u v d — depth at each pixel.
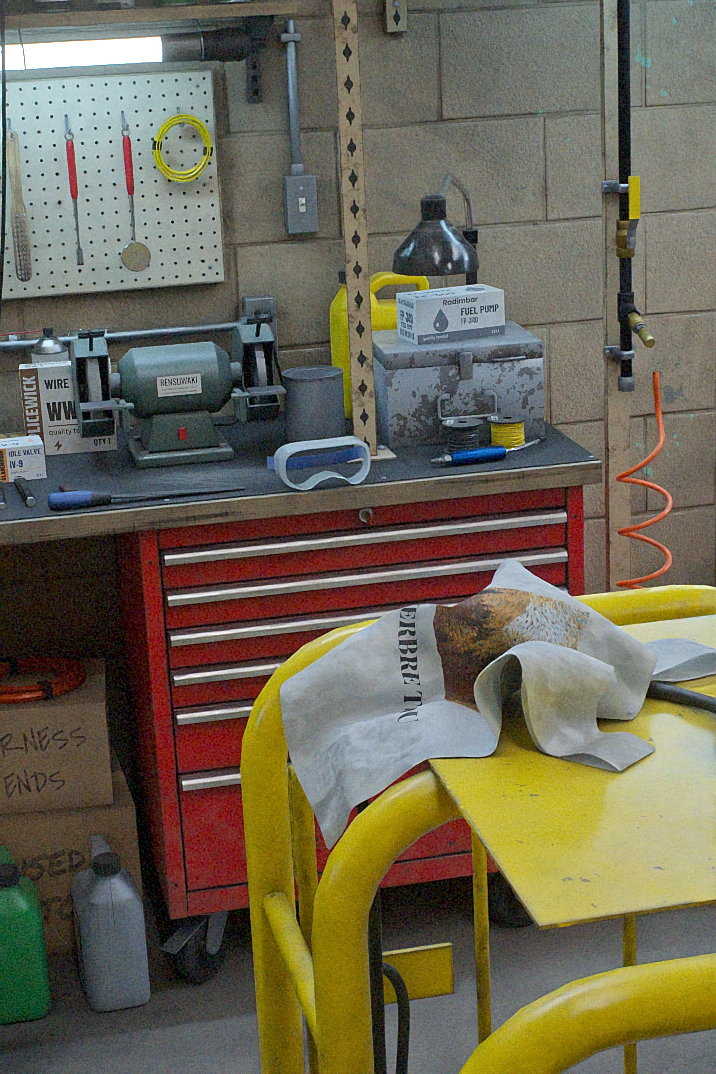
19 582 3.740
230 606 3.231
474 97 3.677
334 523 3.231
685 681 1.744
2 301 3.587
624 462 3.575
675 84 3.756
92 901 3.308
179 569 3.195
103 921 3.312
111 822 3.526
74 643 3.793
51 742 3.495
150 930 3.644
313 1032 1.742
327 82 3.610
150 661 3.224
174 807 3.303
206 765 3.298
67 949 3.571
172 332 3.646
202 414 3.363
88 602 3.777
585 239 3.801
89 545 3.747
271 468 3.211
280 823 1.971
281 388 3.324
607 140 3.405
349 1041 1.628
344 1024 1.624
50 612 3.766
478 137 3.700
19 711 3.471
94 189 3.546
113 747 3.807
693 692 1.680
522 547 3.318
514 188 3.742
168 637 3.222
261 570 3.226
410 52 3.628
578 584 3.356
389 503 3.199
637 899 1.349
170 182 3.573
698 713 1.670
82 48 3.277
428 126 3.673
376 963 1.836
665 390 3.923
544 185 3.756
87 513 3.101
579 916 1.329
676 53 3.740
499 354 3.389
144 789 3.611
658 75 3.744
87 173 3.536
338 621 3.255
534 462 3.268
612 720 1.664
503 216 3.752
